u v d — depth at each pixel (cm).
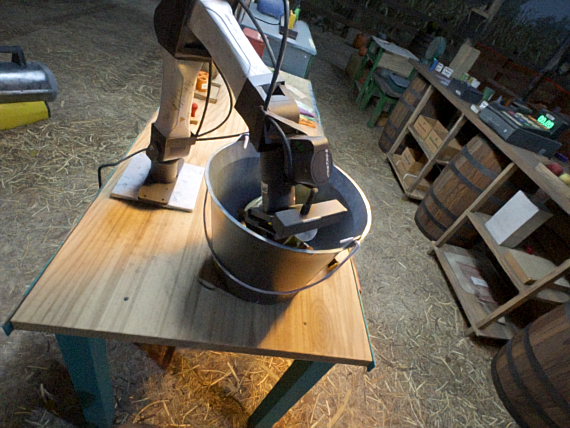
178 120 65.1
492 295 208.5
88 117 219.3
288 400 88.4
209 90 63.1
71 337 58.7
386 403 141.1
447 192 230.0
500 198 209.1
